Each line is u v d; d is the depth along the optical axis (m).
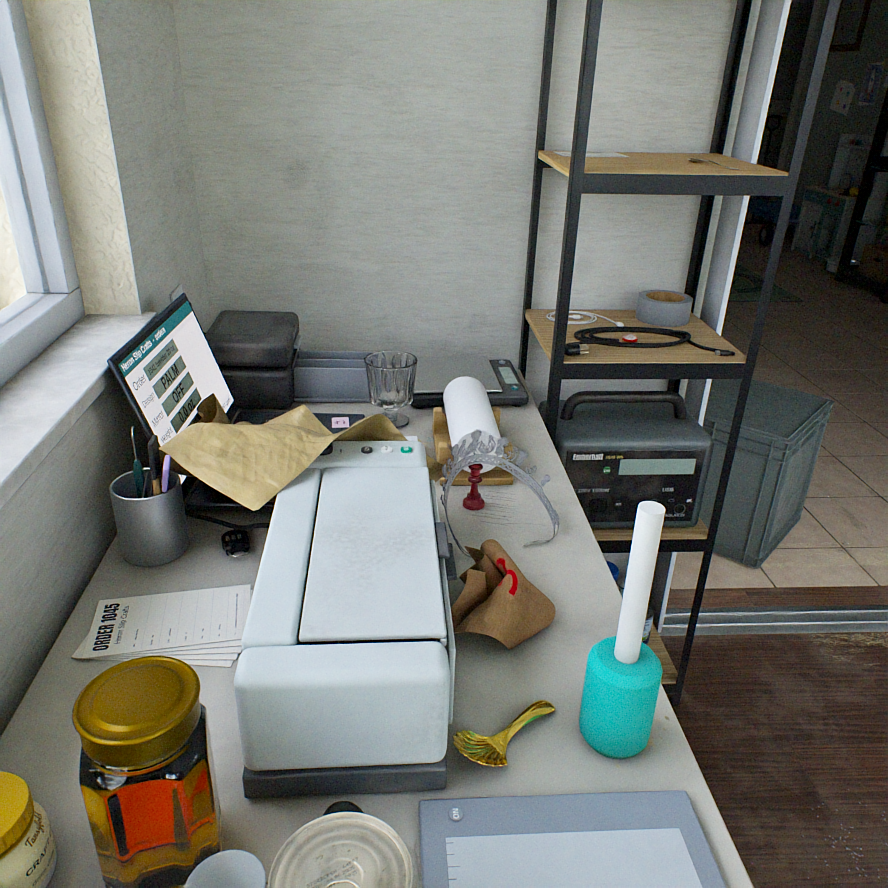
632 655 0.660
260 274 1.600
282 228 1.561
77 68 1.017
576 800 0.644
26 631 0.794
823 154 6.396
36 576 0.816
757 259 5.976
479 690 0.764
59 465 0.874
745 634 1.995
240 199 1.531
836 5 1.137
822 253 5.865
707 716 1.739
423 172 1.532
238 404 1.337
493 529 1.029
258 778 0.631
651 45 1.461
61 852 0.602
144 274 1.187
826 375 3.724
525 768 0.682
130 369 0.983
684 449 1.479
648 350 1.430
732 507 2.238
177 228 1.380
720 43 1.469
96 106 1.039
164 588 0.896
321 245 1.582
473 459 1.054
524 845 0.606
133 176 1.143
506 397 1.383
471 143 1.515
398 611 0.660
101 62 1.023
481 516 1.057
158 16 1.287
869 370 3.802
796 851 1.451
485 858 0.595
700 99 1.510
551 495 1.115
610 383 1.771
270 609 0.658
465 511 1.068
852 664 1.909
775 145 8.453
